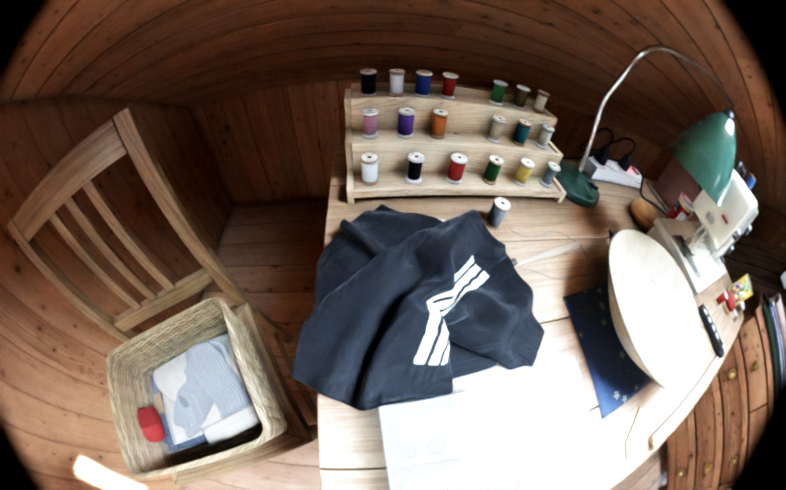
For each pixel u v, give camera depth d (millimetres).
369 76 328
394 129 388
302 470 654
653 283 260
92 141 175
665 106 436
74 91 209
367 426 203
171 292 430
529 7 287
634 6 128
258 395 344
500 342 233
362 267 276
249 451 366
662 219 291
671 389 126
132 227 603
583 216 388
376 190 359
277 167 1253
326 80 902
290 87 910
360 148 353
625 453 144
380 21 434
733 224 113
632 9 139
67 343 265
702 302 259
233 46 440
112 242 505
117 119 190
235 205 1430
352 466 178
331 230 345
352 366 226
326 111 1032
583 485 136
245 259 1193
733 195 106
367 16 408
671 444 392
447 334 224
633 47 249
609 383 209
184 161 895
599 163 447
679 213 339
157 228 746
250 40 435
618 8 161
